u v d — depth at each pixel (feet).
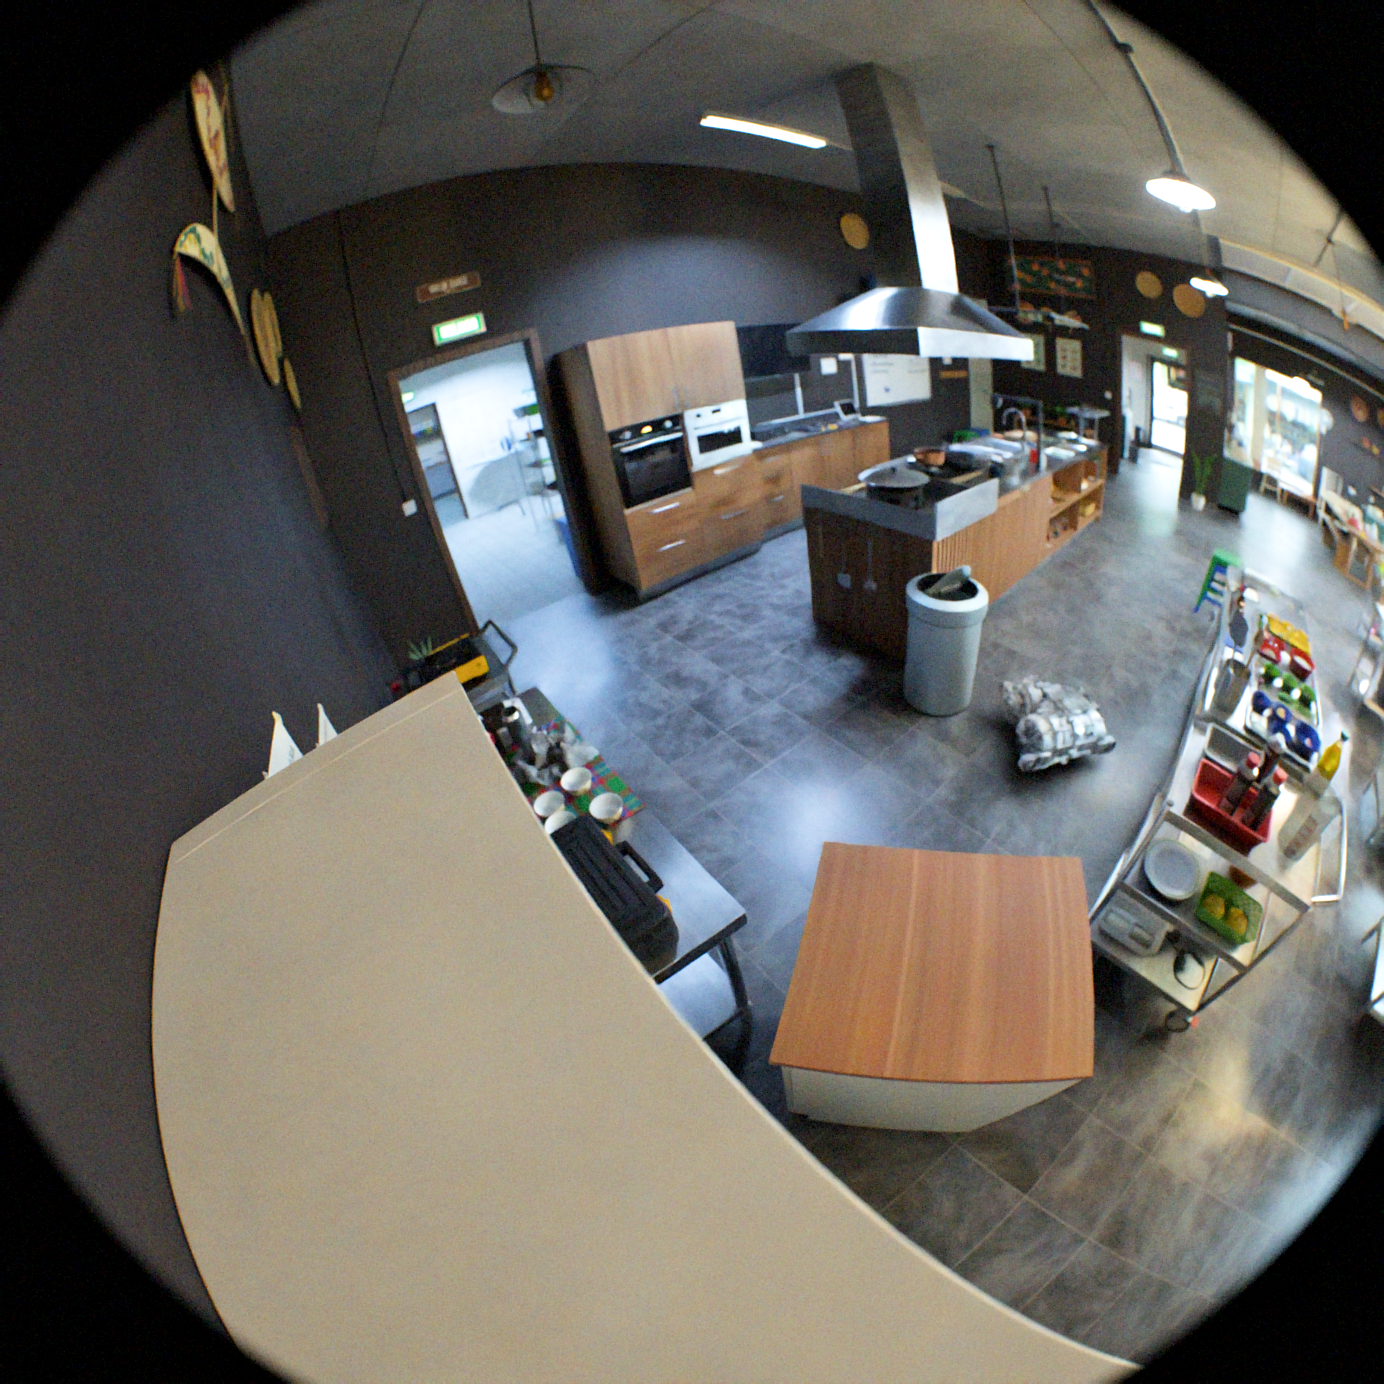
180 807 1.026
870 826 6.974
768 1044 4.824
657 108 5.750
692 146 8.112
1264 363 12.912
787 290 13.341
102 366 0.638
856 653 10.259
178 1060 0.405
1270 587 5.342
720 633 11.634
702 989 4.884
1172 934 3.736
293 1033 0.515
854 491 10.224
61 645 0.560
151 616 1.152
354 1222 0.285
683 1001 4.798
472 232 7.928
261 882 0.773
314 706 3.208
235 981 0.577
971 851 6.278
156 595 1.218
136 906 0.614
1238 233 3.981
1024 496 9.570
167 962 0.579
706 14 2.406
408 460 9.974
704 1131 0.431
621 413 10.675
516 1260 0.290
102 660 0.772
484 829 0.842
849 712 8.921
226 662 1.829
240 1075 0.428
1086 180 6.328
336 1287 0.180
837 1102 3.065
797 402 15.615
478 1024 0.556
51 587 0.517
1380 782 3.170
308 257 5.957
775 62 3.977
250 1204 0.239
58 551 0.548
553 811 4.495
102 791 0.639
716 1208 0.352
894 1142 3.620
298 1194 0.292
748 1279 0.274
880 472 9.219
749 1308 0.242
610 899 3.265
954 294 7.118
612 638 12.232
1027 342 7.767
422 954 0.647
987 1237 2.388
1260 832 2.464
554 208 8.591
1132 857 3.512
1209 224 4.741
